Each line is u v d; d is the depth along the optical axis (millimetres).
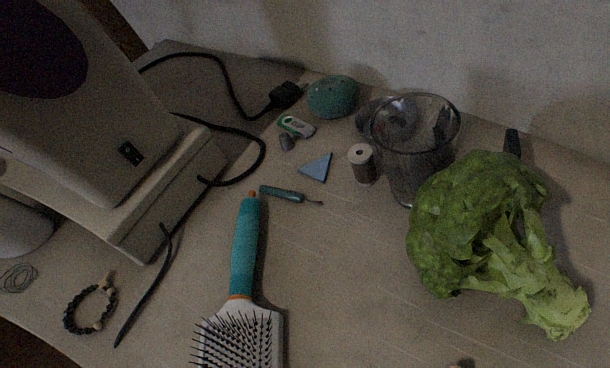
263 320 354
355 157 405
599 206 432
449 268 294
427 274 311
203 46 604
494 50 404
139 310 367
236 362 328
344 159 461
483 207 259
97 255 399
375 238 410
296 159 462
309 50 518
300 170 448
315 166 450
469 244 272
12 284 380
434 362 351
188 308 370
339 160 460
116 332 355
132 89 308
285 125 478
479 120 492
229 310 354
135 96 313
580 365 350
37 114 258
